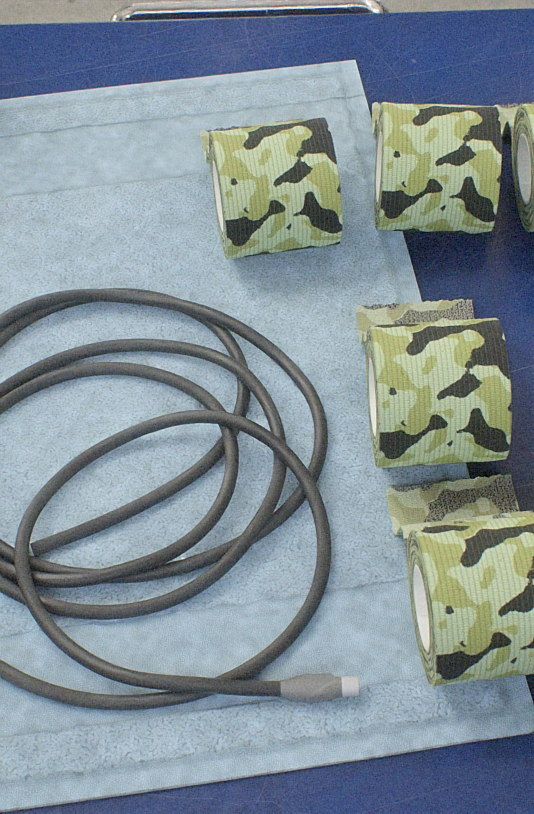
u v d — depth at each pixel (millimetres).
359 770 600
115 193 791
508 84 835
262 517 656
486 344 649
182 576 653
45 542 658
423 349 648
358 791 595
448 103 827
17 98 837
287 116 822
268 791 596
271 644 626
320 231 734
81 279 756
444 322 664
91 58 858
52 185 796
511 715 610
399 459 657
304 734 607
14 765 603
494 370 644
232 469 672
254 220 725
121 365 715
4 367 724
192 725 611
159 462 688
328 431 696
